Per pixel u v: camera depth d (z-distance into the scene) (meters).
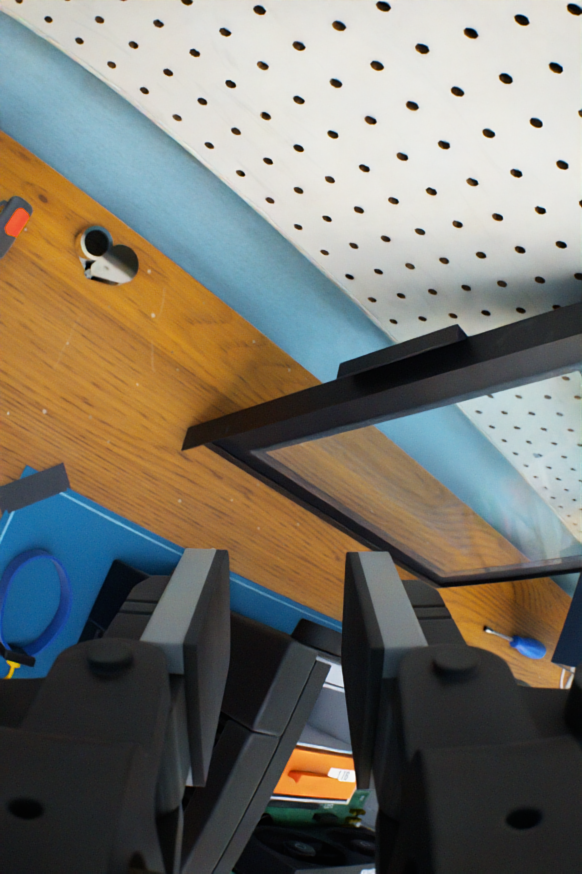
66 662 0.060
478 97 0.227
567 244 0.285
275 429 0.459
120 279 0.429
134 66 0.285
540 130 0.227
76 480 0.429
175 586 0.085
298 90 0.267
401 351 0.341
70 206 0.415
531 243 0.298
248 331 0.520
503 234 0.302
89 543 0.434
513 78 0.207
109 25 0.257
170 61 0.275
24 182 0.390
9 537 0.396
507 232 0.300
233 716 0.293
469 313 0.384
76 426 0.428
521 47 0.190
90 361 0.433
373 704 0.068
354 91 0.255
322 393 0.392
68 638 0.423
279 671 0.289
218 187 0.409
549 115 0.216
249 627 0.317
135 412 0.457
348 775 0.357
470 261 0.336
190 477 0.489
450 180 0.284
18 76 0.351
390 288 0.397
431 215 0.315
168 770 0.060
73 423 0.426
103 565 0.441
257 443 0.484
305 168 0.321
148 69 0.285
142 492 0.463
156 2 0.235
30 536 0.406
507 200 0.278
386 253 0.364
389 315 0.429
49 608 0.414
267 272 0.492
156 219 0.480
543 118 0.220
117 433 0.449
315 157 0.309
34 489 0.407
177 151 0.386
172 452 0.478
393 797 0.059
